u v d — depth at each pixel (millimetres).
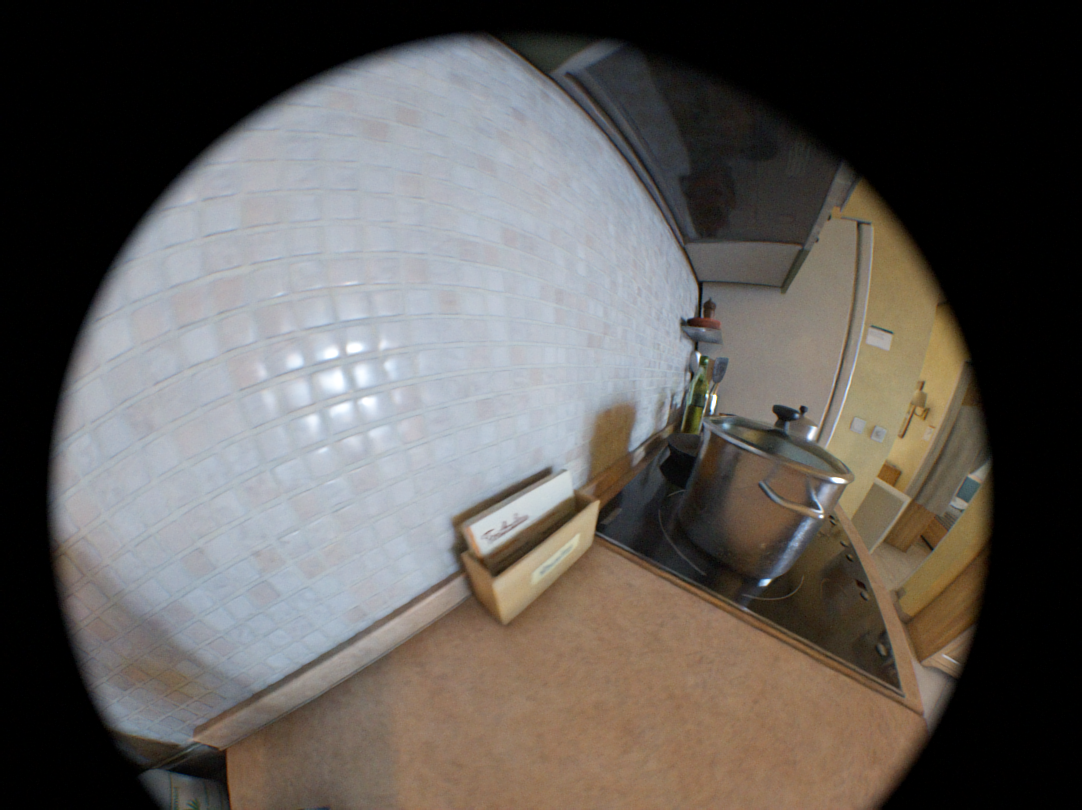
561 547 236
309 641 134
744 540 205
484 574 183
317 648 142
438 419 161
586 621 215
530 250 142
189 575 60
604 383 305
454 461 186
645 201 196
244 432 75
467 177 77
